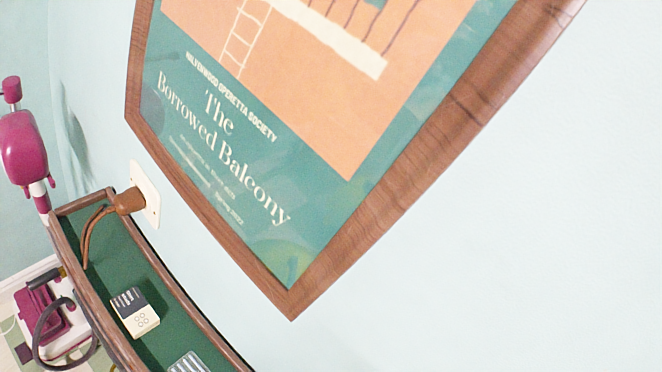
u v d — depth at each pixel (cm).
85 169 61.0
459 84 12.5
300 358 31.4
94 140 48.6
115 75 34.1
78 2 36.6
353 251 18.6
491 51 11.1
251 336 36.4
